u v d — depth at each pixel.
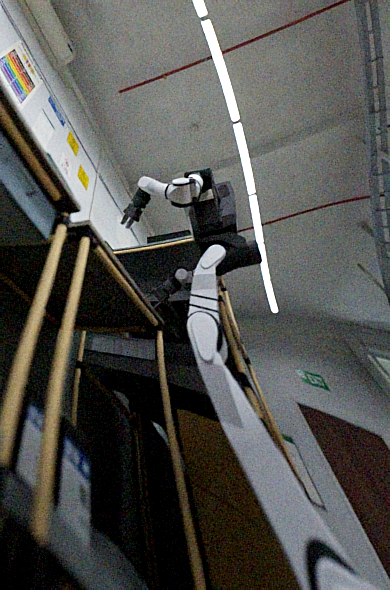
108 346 1.187
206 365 0.662
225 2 2.382
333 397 3.224
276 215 3.098
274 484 0.531
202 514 0.745
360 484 2.871
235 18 2.408
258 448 0.560
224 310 1.054
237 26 2.429
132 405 1.324
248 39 2.444
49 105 2.255
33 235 0.657
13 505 0.344
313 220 2.997
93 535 0.513
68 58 2.604
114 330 1.052
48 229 0.681
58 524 0.324
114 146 3.235
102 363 1.106
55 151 2.041
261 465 0.547
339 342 3.509
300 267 3.371
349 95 2.336
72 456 0.496
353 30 2.120
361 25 1.756
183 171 3.143
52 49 2.554
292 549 0.494
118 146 3.222
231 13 2.402
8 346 0.898
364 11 1.716
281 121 2.638
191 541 0.609
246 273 3.658
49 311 1.150
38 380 0.932
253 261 0.936
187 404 1.031
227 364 0.927
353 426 3.072
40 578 0.294
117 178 3.091
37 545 0.303
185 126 2.930
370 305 3.338
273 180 2.917
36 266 0.971
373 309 3.353
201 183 1.208
